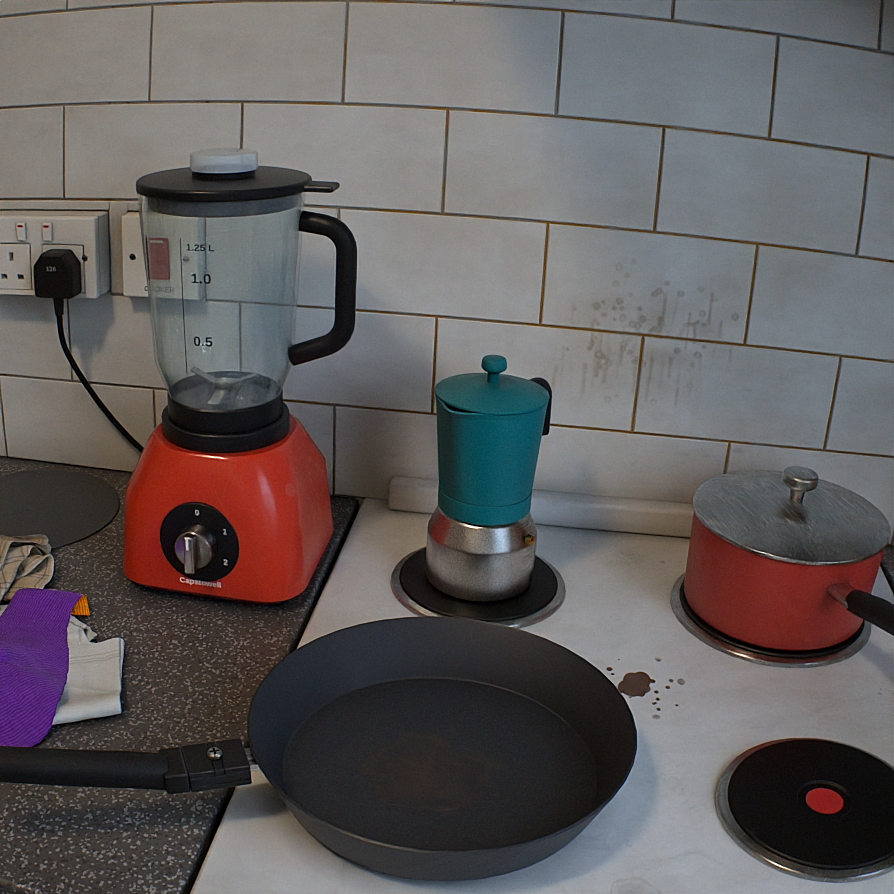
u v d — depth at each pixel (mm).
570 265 995
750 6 881
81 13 951
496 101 945
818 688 813
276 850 621
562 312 1013
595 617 912
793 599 828
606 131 943
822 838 632
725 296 987
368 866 597
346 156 981
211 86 968
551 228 984
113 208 1026
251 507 862
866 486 1039
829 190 935
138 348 1080
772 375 1009
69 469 1135
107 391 1103
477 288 1014
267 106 970
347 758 696
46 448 1140
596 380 1034
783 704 793
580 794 672
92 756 588
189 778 607
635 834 652
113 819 631
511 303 1016
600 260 990
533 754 712
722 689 813
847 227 946
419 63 940
